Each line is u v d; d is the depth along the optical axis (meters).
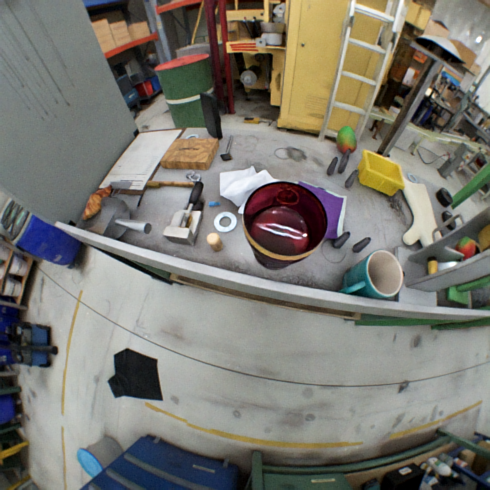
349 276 0.296
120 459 0.367
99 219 0.401
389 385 0.837
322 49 0.915
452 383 0.704
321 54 0.962
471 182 0.321
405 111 0.885
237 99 2.292
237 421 0.812
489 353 0.692
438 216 0.395
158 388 0.885
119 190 0.434
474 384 0.609
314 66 1.089
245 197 0.373
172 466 0.478
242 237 0.371
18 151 0.160
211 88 1.477
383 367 0.903
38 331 0.795
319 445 0.701
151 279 1.197
